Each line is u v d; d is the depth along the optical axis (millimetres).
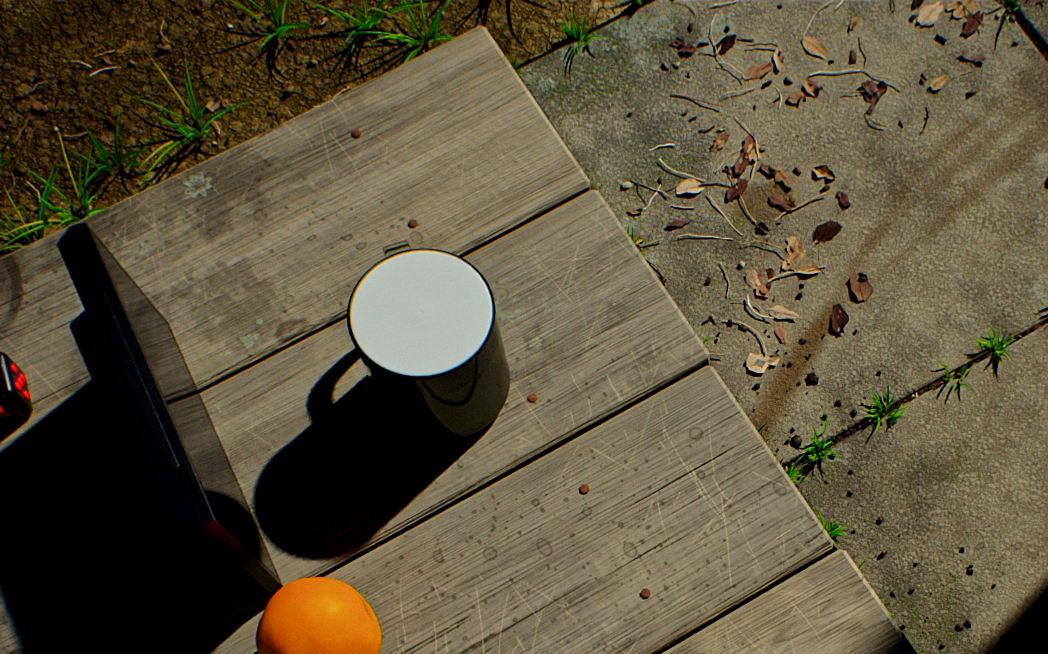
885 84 2005
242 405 1010
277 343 1025
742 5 2050
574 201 1058
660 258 1932
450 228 1052
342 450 1000
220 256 1045
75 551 978
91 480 994
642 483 992
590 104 2003
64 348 1024
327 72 2025
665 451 999
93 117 1993
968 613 1781
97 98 2007
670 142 1985
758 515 984
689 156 1978
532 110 1081
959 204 1954
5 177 1971
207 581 972
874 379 1877
